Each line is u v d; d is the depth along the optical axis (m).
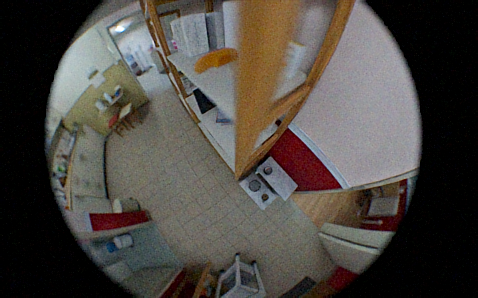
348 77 0.189
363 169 0.249
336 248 0.465
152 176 1.284
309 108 0.407
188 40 0.304
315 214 0.983
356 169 0.287
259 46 0.061
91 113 0.998
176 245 0.823
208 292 0.345
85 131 0.903
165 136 1.622
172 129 1.688
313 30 0.182
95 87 0.840
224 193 1.216
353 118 0.240
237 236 0.940
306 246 0.759
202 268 0.673
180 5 0.409
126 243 0.564
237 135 0.224
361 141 0.235
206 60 0.255
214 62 0.280
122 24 0.871
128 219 0.618
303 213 1.020
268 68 0.073
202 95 0.577
